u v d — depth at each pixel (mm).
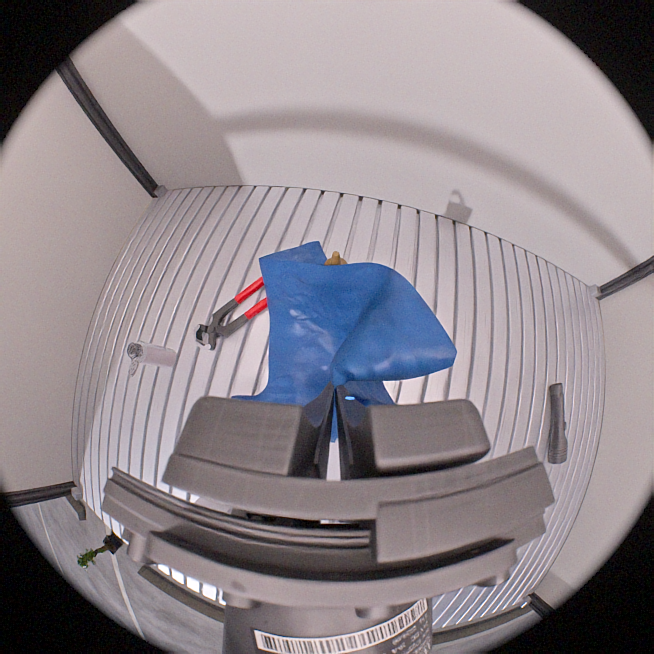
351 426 55
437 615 136
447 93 163
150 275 387
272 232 394
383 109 221
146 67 120
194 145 324
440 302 341
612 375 239
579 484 194
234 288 363
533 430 263
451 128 213
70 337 302
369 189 390
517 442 261
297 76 188
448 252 369
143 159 346
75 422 287
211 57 142
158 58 112
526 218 296
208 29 92
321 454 58
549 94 80
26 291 163
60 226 217
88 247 315
